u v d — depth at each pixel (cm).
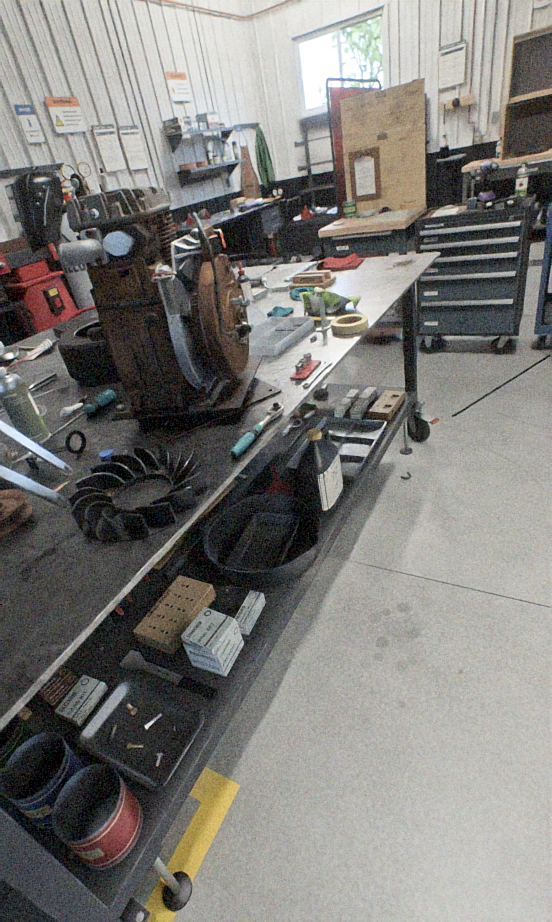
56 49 406.8
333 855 111.2
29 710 121.9
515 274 284.9
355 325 139.2
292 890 107.4
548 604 156.3
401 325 341.0
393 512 207.9
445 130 581.1
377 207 353.9
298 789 123.9
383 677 145.4
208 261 98.1
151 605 147.0
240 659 125.5
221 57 584.5
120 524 80.5
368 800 119.1
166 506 76.4
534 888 101.2
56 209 228.2
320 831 115.5
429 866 106.7
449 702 135.6
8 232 390.0
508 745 123.9
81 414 120.4
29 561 76.8
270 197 666.1
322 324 148.0
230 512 166.7
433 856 108.0
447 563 178.5
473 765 121.4
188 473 87.2
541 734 124.7
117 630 141.0
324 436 169.7
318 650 157.3
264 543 160.8
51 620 65.1
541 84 498.6
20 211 223.3
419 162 326.1
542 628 149.6
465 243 288.3
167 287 91.6
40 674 57.9
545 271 285.9
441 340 361.5
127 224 88.5
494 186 588.1
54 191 225.3
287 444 213.9
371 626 161.4
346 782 123.2
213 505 182.5
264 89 646.2
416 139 319.8
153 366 101.9
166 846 118.6
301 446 204.9
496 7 506.4
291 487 183.1
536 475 211.6
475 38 526.2
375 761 126.2
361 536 198.9
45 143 407.7
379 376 326.8
